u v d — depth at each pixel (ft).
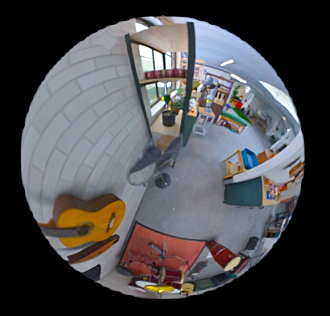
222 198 3.210
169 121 1.947
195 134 6.013
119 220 1.107
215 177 3.976
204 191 3.648
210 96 2.883
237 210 2.473
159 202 3.594
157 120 2.423
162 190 3.935
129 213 2.503
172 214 3.196
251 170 1.655
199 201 3.397
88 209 0.494
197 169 4.399
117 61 0.349
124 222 2.131
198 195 3.583
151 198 3.731
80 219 0.306
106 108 0.770
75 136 0.471
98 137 0.838
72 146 0.459
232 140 5.495
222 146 5.179
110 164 1.236
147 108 1.851
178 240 2.293
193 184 3.949
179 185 4.006
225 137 5.725
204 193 3.588
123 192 1.875
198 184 3.912
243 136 5.809
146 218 3.133
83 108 0.435
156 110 2.375
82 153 0.630
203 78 6.287
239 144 5.185
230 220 2.278
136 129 1.753
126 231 2.382
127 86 0.885
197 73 5.908
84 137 0.608
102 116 0.770
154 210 3.371
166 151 1.295
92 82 0.327
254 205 0.965
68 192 0.389
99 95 0.546
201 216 2.920
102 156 1.008
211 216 2.794
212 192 3.534
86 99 0.408
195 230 2.520
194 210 3.173
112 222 0.849
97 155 0.901
